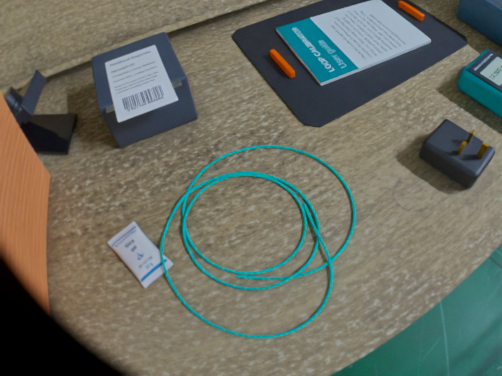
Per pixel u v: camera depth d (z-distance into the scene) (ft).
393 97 1.658
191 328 0.749
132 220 1.037
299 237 1.085
